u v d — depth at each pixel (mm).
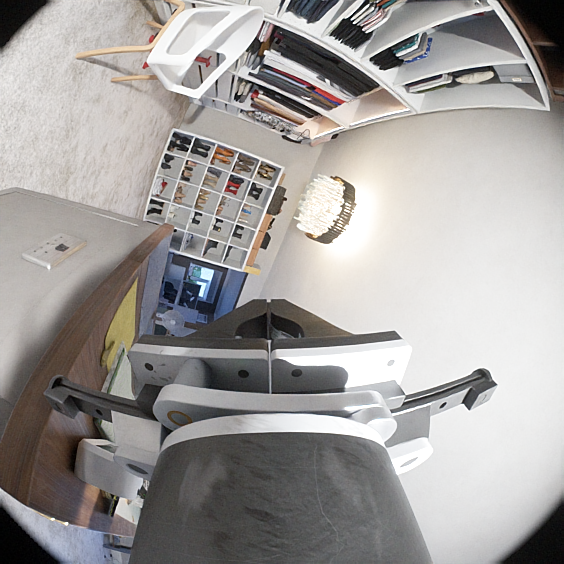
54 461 69
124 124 1245
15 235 233
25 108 262
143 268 411
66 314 195
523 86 317
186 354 56
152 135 1958
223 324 95
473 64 408
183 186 3071
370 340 63
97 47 414
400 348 58
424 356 1189
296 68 1220
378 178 2036
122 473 121
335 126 2294
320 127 2741
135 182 2102
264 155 3387
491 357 776
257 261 4146
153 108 1598
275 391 60
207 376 52
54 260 253
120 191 1781
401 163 1752
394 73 938
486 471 483
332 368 58
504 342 729
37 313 162
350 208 1973
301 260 3190
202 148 2920
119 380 275
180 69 837
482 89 584
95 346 203
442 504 567
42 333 149
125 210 2111
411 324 1361
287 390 60
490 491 378
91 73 530
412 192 1590
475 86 624
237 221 3544
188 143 2788
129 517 246
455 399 57
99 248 380
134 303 390
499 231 867
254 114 2492
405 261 1548
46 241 277
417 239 1477
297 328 98
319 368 58
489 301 877
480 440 625
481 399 53
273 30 868
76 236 371
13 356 99
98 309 225
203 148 2908
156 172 2705
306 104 1801
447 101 850
